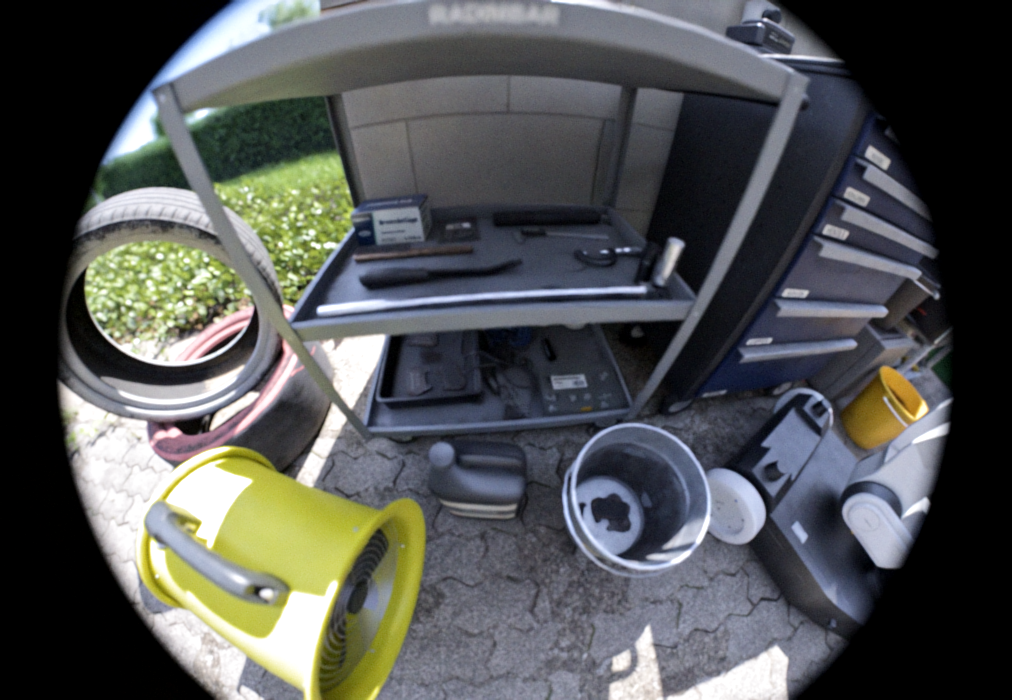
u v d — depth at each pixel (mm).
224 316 1255
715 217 493
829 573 344
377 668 323
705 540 577
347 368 968
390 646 375
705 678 358
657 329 782
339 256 540
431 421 687
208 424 773
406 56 212
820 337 520
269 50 132
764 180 248
